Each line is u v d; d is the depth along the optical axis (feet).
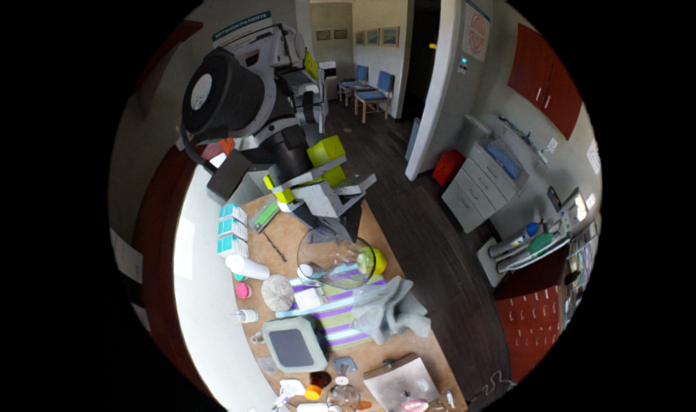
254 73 0.254
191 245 0.786
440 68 2.389
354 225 0.509
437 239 4.372
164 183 0.319
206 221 1.134
